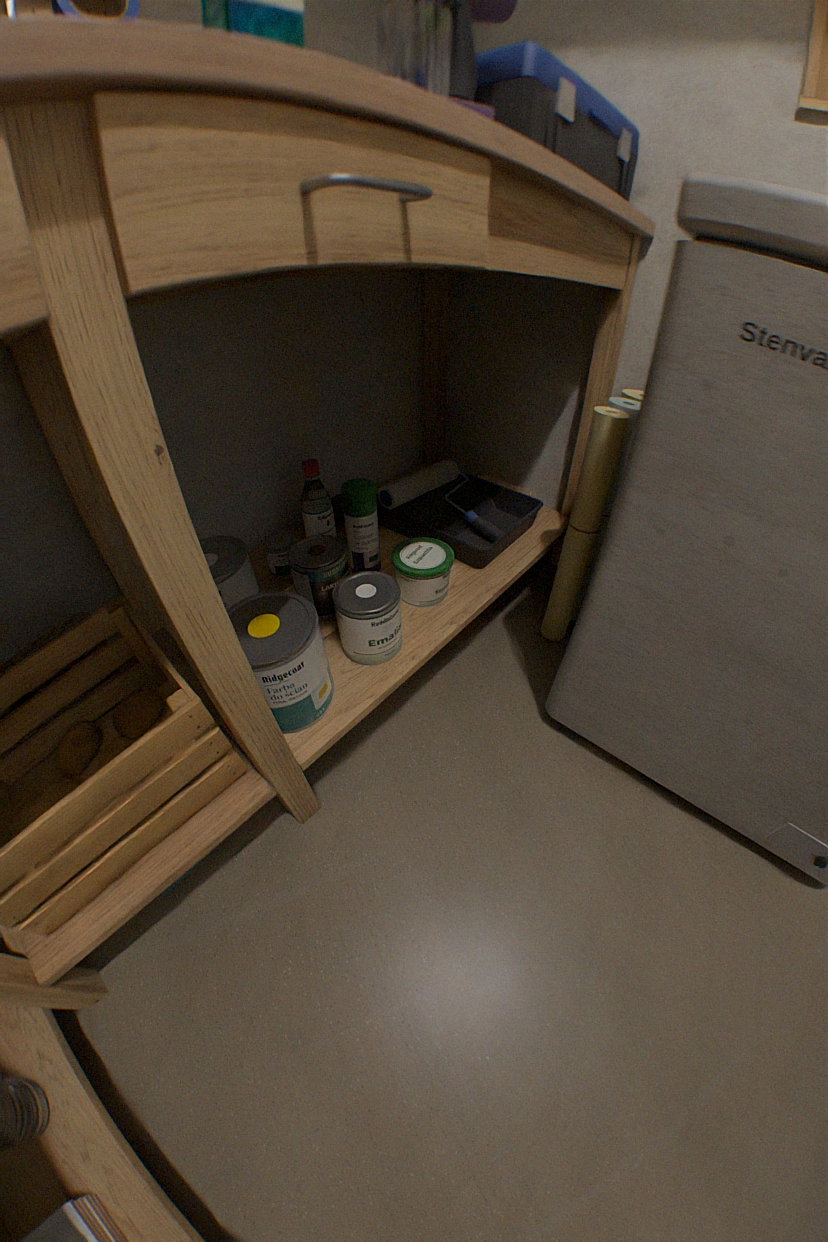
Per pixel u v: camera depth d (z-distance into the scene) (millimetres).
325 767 753
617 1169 288
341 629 680
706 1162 269
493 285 854
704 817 659
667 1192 251
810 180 346
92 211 132
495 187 317
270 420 830
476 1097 380
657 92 384
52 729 533
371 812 694
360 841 657
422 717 833
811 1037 358
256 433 821
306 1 306
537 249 417
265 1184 279
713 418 339
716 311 279
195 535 299
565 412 952
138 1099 334
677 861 608
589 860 625
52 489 551
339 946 534
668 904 558
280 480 933
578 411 928
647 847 632
